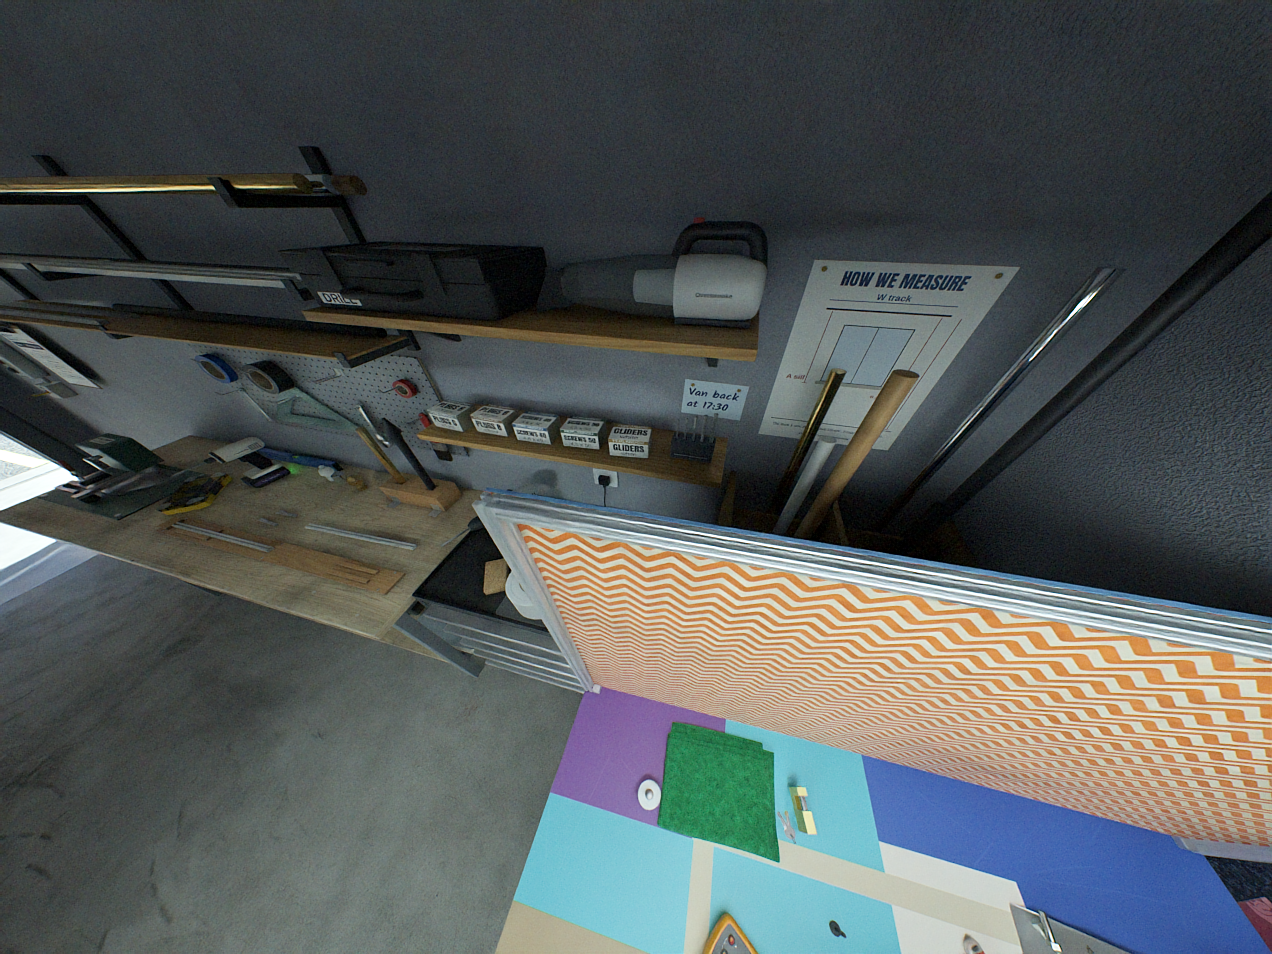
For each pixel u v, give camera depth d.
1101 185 0.437
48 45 0.619
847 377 0.692
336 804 1.219
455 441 0.861
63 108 0.694
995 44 0.384
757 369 0.728
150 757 1.320
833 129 0.459
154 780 1.267
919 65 0.406
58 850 1.129
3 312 1.008
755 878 0.634
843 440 0.798
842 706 0.544
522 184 0.592
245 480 1.358
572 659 0.647
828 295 0.598
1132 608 0.223
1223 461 0.404
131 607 1.807
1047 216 0.468
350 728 1.396
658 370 0.788
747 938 0.564
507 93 0.513
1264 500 0.369
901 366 0.651
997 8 0.368
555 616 0.514
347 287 0.567
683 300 0.499
